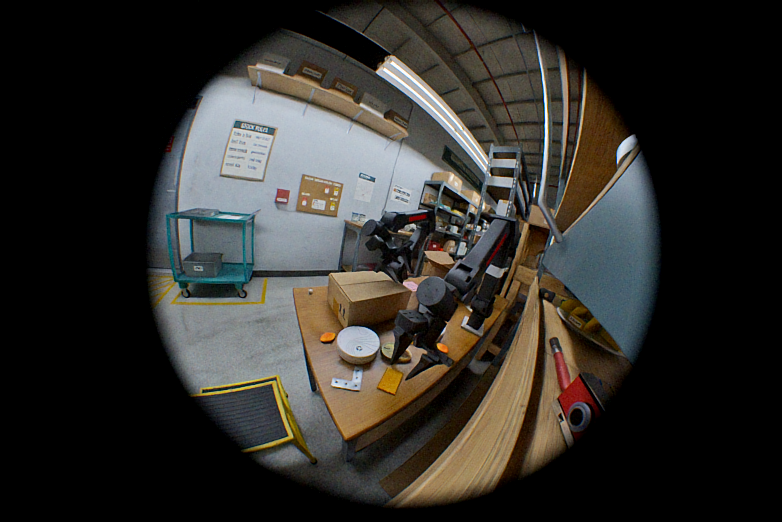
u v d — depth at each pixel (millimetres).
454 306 306
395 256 508
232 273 1082
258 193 1277
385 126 1749
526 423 87
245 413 174
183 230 736
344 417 172
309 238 1864
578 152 154
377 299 436
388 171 2302
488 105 1994
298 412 475
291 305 1317
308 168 1565
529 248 1155
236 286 1007
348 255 2335
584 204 300
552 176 3239
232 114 729
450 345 432
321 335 350
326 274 2175
